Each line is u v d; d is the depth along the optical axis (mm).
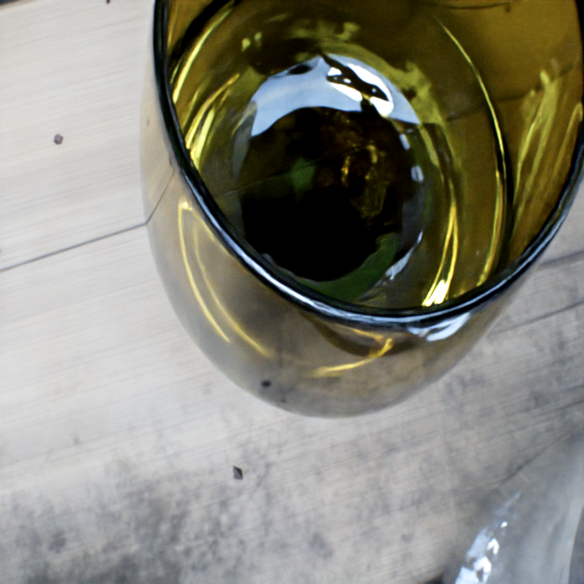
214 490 302
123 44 320
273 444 306
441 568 304
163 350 307
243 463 304
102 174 313
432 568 305
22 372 302
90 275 308
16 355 303
